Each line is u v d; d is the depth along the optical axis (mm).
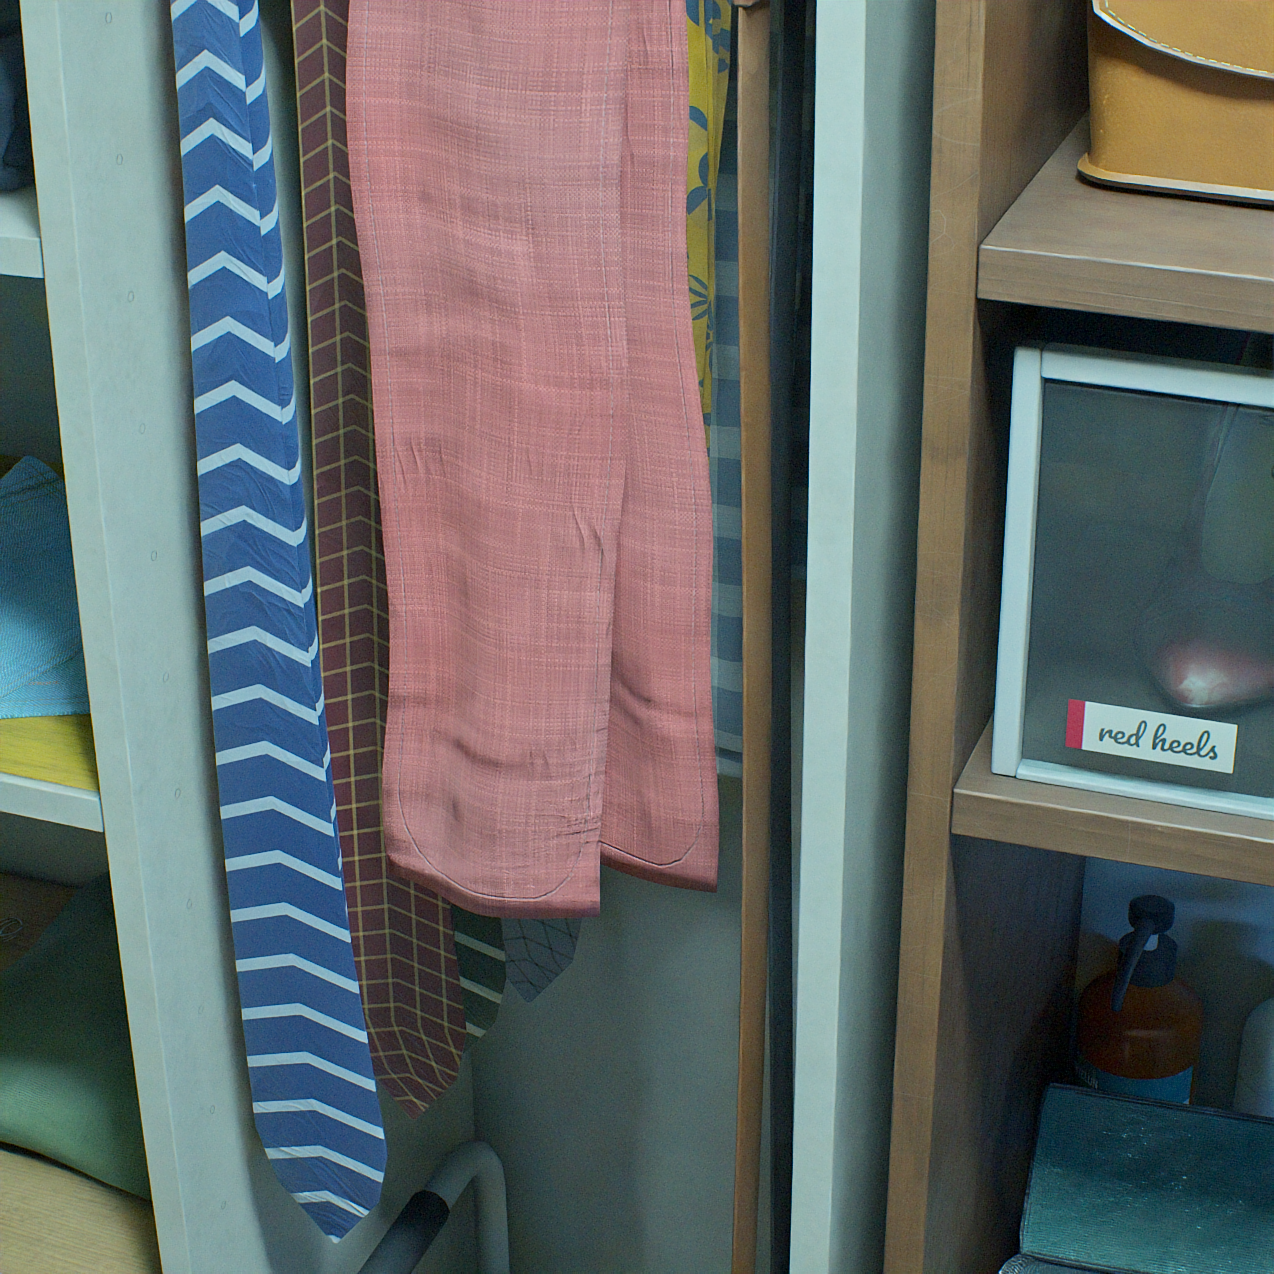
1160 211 1014
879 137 988
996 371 1040
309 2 1176
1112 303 964
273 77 1251
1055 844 1069
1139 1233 1299
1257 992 1486
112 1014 1552
